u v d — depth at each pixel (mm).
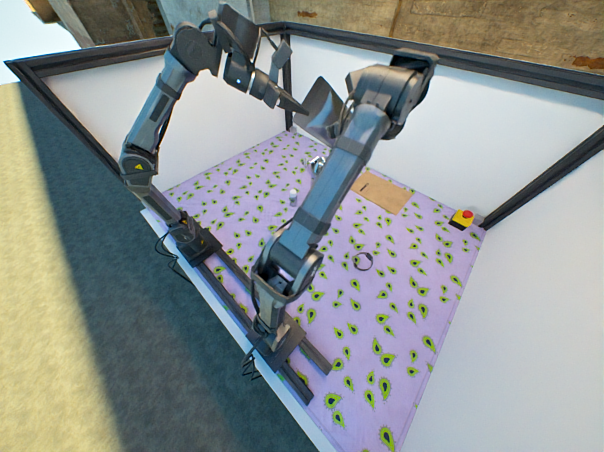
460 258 784
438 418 427
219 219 891
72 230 1833
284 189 1021
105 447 996
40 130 2981
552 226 510
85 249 1710
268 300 304
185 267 748
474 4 677
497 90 624
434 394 487
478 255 783
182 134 913
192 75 359
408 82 222
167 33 2730
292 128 1352
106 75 639
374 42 741
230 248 799
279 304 301
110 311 1401
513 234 654
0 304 1416
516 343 381
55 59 529
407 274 739
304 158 1127
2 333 1302
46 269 1590
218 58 355
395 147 968
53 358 1224
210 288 696
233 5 1334
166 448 999
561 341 313
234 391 1143
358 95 256
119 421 1056
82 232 1821
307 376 547
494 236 768
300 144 1292
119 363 1215
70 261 1637
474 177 812
